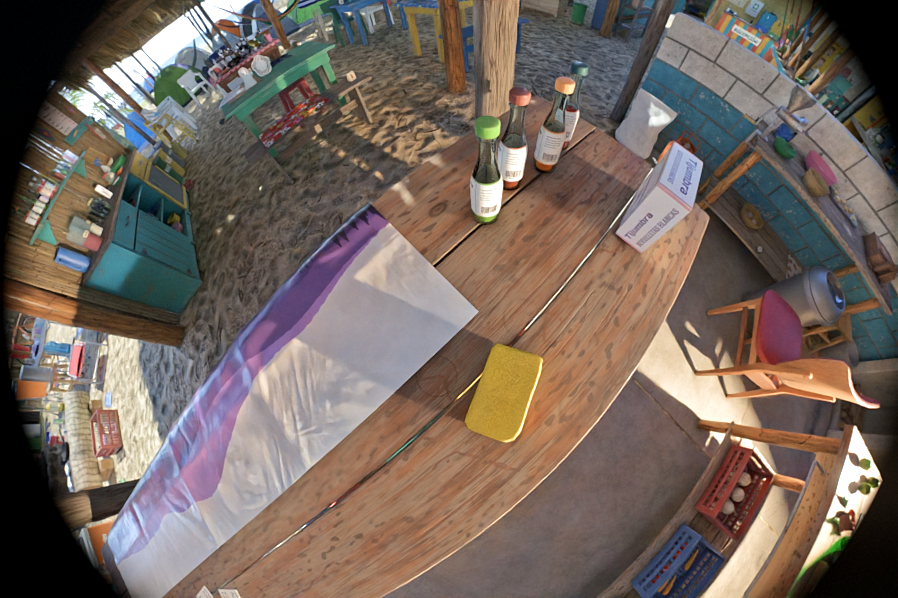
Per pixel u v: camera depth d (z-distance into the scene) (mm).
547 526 956
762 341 730
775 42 2145
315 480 290
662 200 266
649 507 913
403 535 260
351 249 406
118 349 1453
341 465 299
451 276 381
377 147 1839
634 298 350
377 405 325
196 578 194
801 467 739
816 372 426
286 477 288
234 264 1610
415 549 252
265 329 370
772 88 647
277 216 1707
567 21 2938
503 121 491
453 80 1872
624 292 354
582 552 873
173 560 199
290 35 4176
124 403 1242
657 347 1213
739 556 639
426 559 245
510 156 343
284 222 1675
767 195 1085
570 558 868
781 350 682
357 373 341
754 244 1116
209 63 4015
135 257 954
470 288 373
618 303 350
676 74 1095
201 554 217
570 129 396
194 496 261
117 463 1015
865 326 656
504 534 960
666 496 918
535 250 386
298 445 304
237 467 290
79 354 1110
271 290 1497
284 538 252
